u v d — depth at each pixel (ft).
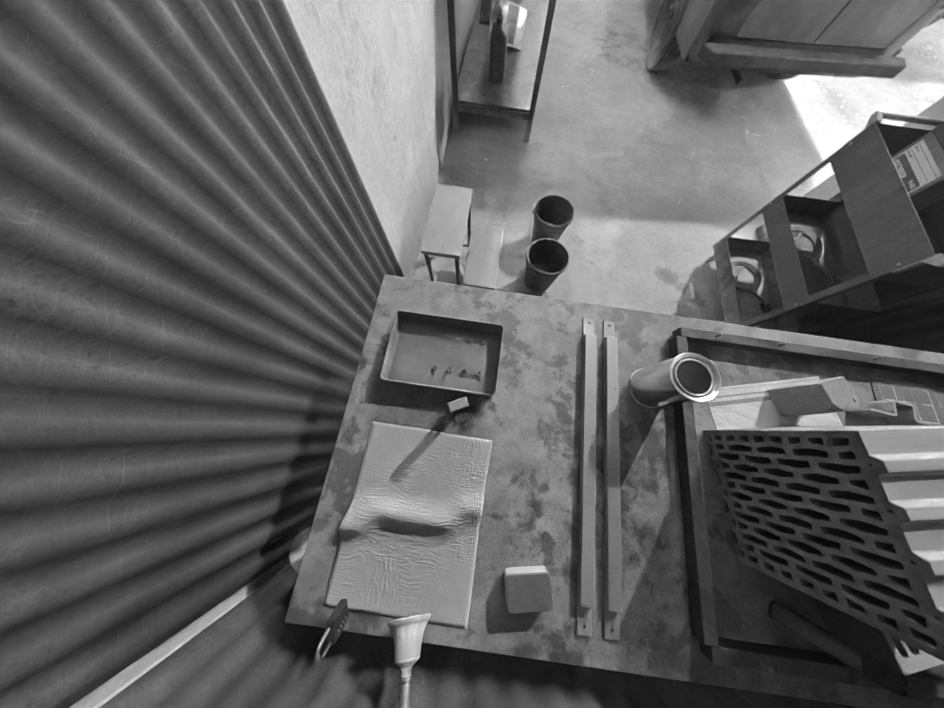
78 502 1.049
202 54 1.254
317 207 2.168
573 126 6.602
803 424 1.965
